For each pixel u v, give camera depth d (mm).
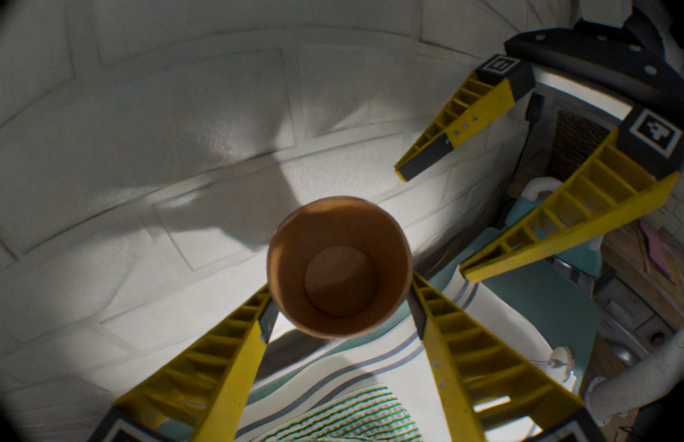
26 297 60
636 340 212
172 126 96
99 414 146
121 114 76
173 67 81
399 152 210
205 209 131
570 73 61
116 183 89
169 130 96
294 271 124
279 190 157
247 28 90
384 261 124
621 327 273
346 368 234
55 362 84
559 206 55
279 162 148
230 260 167
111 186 88
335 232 134
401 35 141
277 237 96
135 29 58
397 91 168
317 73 126
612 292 314
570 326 218
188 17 70
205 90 96
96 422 145
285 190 160
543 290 285
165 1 59
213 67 92
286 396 204
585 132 327
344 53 127
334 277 143
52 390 80
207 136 110
